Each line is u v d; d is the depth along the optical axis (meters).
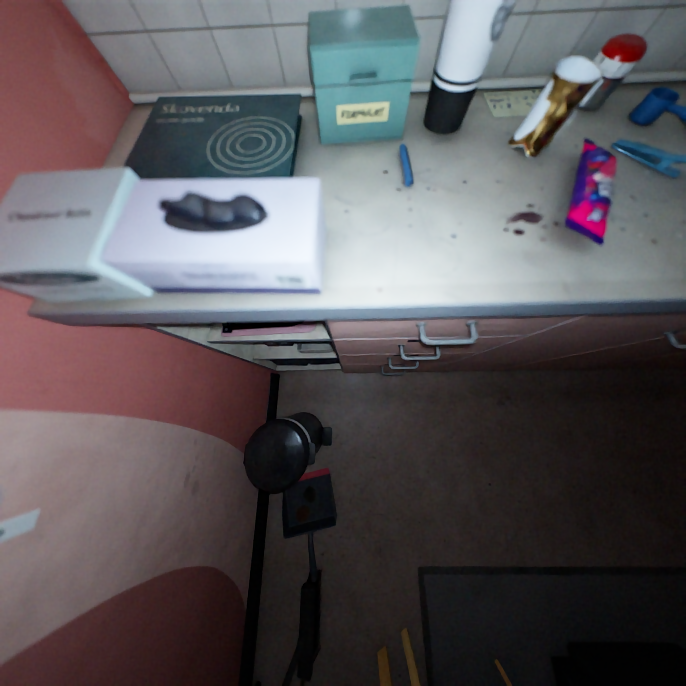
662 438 0.984
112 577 0.342
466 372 1.101
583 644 0.693
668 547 0.860
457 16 0.231
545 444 0.988
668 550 0.857
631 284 0.239
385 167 0.308
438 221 0.274
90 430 0.317
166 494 0.444
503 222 0.271
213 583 0.585
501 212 0.276
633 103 0.340
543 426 1.012
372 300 0.240
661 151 0.286
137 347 0.389
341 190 0.295
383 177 0.301
